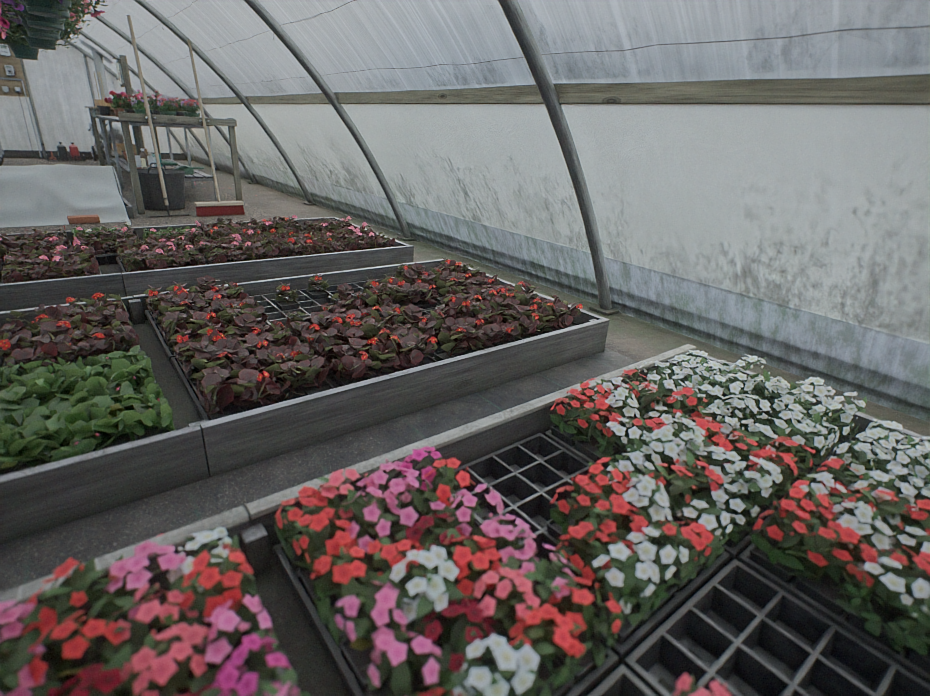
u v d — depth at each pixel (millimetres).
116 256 2791
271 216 4721
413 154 3258
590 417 1241
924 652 791
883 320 1670
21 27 4016
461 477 973
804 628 892
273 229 3136
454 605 724
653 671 819
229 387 1320
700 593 907
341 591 819
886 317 1656
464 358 1665
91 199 4098
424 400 1619
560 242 2720
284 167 5641
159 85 7088
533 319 1952
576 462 1267
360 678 711
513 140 2419
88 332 1631
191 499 1185
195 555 814
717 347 2304
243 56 3921
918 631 795
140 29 5062
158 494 1194
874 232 1505
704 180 1798
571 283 2861
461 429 1231
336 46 2822
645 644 809
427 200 3567
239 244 2786
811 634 884
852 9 1125
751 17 1282
